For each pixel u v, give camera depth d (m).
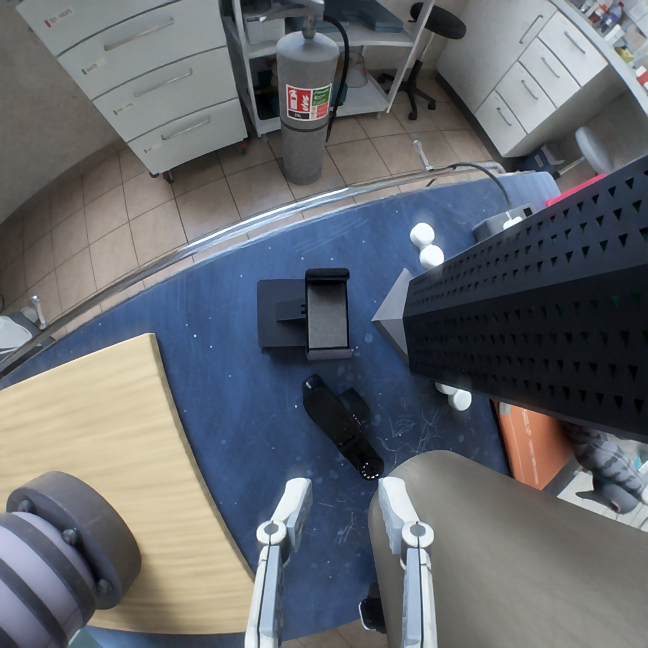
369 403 0.234
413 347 0.200
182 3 0.271
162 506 0.192
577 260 0.057
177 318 0.217
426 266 0.240
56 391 0.183
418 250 0.246
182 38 0.364
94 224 0.897
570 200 0.063
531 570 0.069
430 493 0.170
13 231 0.822
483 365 0.116
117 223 0.913
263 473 0.221
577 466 0.271
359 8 0.528
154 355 0.201
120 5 0.205
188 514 0.195
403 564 0.059
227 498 0.215
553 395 0.073
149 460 0.193
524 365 0.087
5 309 0.810
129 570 0.158
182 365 0.216
